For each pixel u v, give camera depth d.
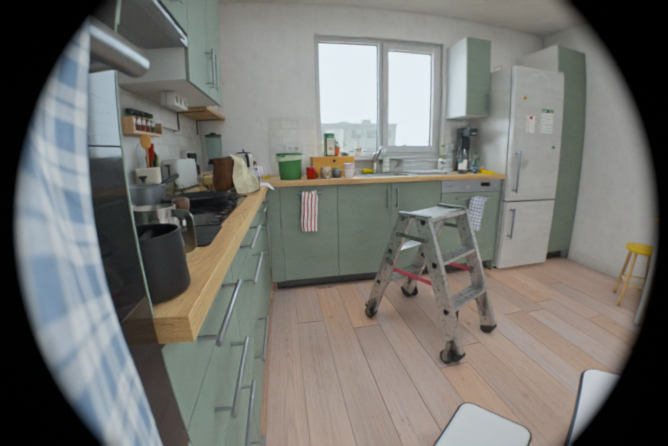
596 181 2.432
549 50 2.360
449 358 1.429
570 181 2.592
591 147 2.447
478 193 2.421
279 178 2.334
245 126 2.494
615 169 2.218
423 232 1.498
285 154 2.057
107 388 0.066
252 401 0.664
